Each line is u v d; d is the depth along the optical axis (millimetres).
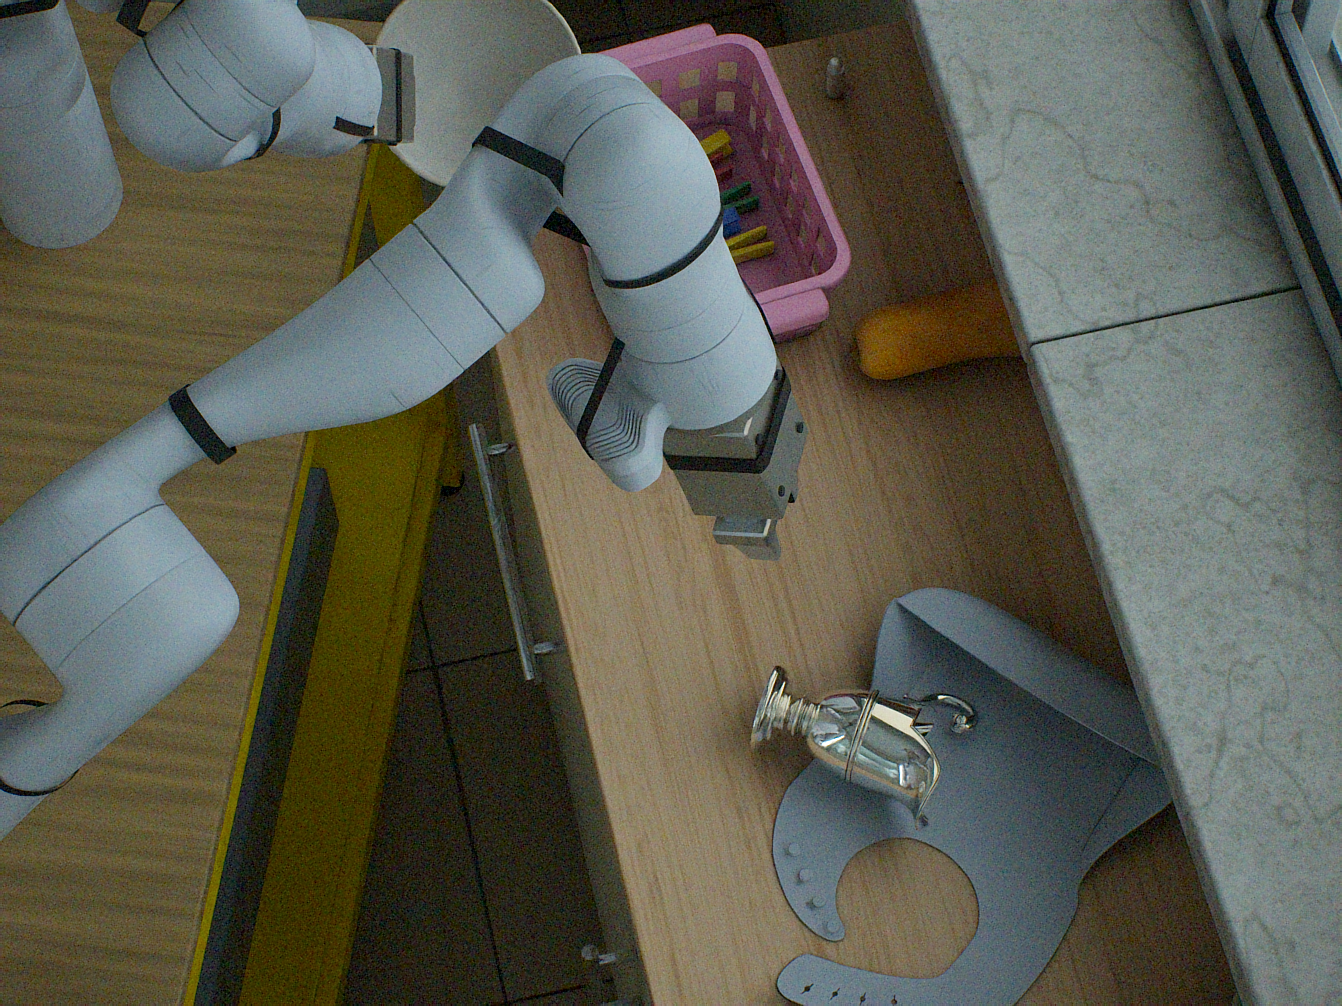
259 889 2518
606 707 1888
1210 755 1698
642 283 1453
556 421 1989
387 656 2650
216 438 1422
